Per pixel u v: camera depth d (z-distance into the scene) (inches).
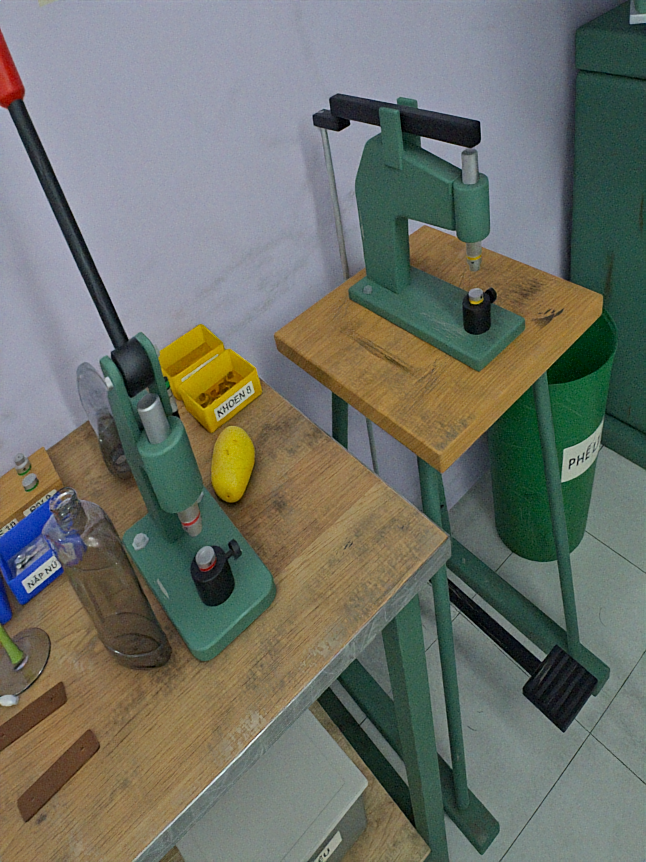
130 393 21.30
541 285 38.54
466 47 50.18
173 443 22.12
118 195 36.14
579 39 55.64
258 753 23.25
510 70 54.51
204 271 41.54
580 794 48.88
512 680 56.63
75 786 22.90
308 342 39.63
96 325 37.86
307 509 30.05
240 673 24.82
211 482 32.76
